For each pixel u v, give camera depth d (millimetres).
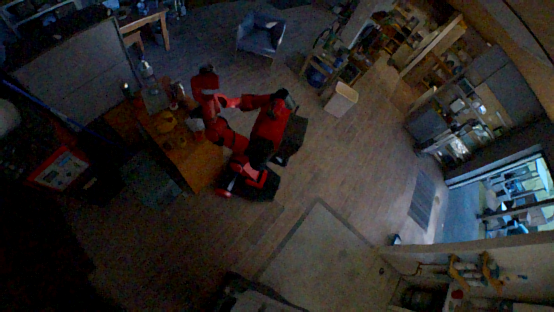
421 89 4958
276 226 2074
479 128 2586
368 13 2122
